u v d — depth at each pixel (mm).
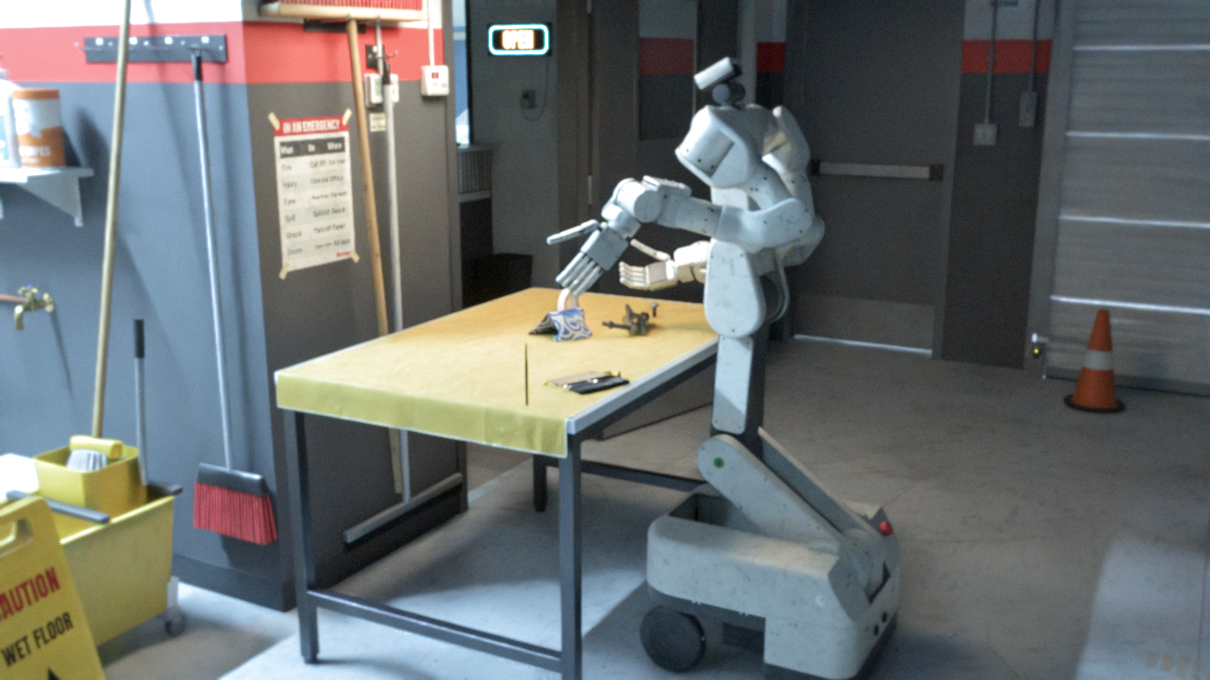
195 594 3509
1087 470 4560
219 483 3317
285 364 3274
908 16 6122
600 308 3660
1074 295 5761
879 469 4576
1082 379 5372
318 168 3302
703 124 2659
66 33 3320
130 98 3249
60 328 3615
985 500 4250
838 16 6299
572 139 4653
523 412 2575
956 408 5380
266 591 3399
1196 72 5319
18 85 3469
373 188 3525
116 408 3564
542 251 7340
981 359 6146
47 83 3404
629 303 3730
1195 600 3458
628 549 3828
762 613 2863
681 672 3055
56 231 3526
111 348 3516
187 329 3334
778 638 2855
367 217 3371
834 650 2791
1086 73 5542
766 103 6360
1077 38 5538
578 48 4570
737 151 2632
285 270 3231
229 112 3078
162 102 3191
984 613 3379
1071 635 3249
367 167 3342
